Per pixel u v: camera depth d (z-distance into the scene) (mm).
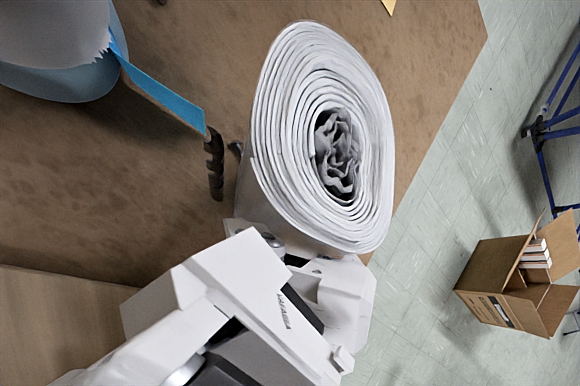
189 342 56
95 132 145
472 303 1511
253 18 166
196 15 152
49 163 140
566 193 1852
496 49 1110
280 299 84
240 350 78
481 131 1212
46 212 144
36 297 146
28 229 143
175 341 53
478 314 1632
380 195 114
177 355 53
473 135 1193
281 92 84
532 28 1185
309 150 96
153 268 178
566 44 1347
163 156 163
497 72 1153
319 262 118
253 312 71
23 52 101
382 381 1390
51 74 115
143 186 162
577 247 1303
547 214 1797
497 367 2142
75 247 155
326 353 100
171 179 169
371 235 120
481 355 1920
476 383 2021
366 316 117
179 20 149
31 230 143
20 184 137
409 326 1369
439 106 262
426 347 1511
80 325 160
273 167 90
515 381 2467
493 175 1357
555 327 1398
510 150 1369
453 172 1197
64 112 137
